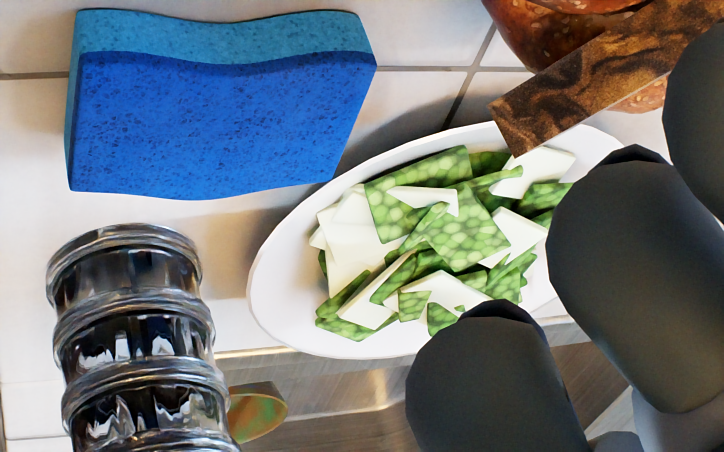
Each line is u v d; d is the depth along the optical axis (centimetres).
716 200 10.3
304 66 33.0
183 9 33.0
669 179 12.5
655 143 47.2
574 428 13.6
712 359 12.0
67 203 39.8
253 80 32.8
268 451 105.5
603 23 30.6
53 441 57.5
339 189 40.9
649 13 26.9
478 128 38.8
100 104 31.8
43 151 36.9
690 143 10.2
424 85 39.5
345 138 36.5
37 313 45.8
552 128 30.2
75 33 31.5
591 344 78.9
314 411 108.5
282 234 42.0
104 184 35.1
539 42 31.5
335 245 43.2
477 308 15.2
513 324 14.4
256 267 42.9
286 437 107.0
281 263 44.6
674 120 10.4
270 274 44.7
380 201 41.3
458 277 45.4
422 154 41.1
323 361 56.6
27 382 51.3
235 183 37.0
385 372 104.7
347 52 33.5
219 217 43.3
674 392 12.3
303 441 107.2
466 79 39.8
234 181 36.9
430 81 39.4
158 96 32.2
